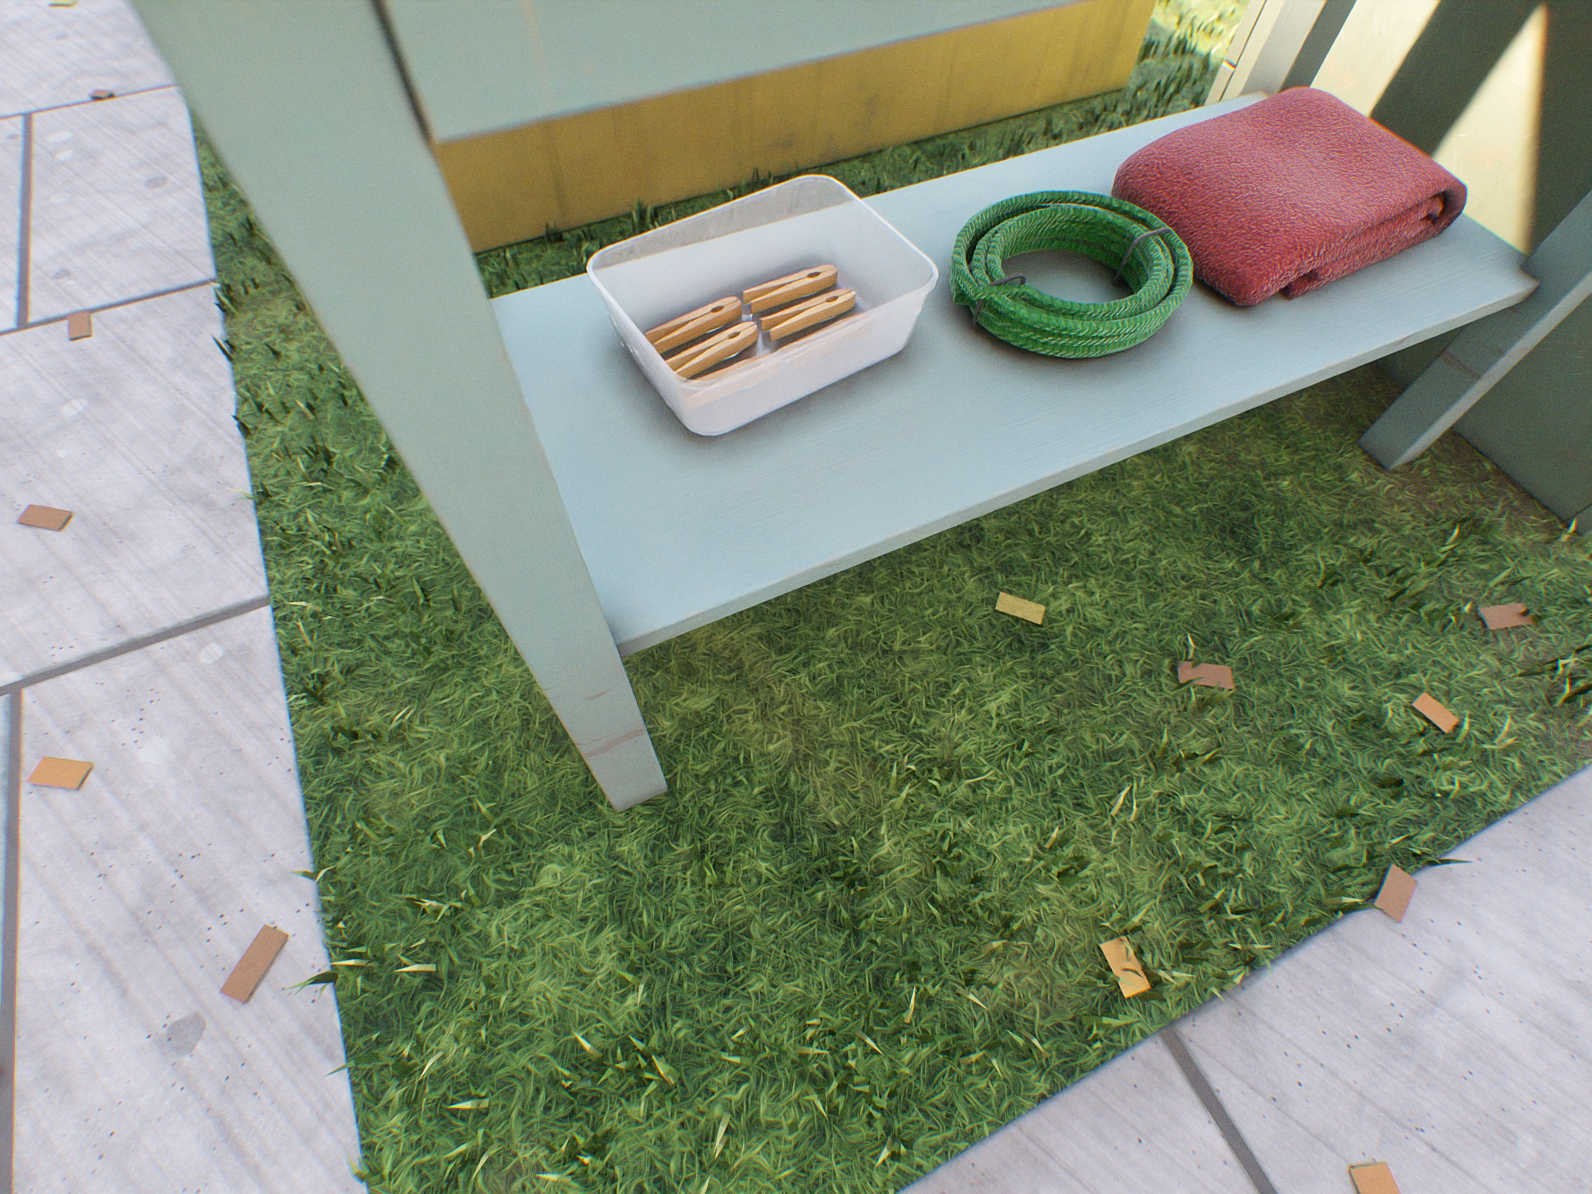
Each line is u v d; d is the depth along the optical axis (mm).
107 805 576
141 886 548
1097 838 579
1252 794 599
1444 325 587
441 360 222
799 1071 500
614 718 451
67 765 588
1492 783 608
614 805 563
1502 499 754
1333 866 573
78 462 739
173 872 553
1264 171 587
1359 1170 478
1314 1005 526
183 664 635
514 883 554
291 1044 502
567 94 180
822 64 908
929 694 636
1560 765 617
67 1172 466
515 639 346
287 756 598
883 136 1019
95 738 602
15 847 561
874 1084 494
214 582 675
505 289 879
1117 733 622
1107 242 588
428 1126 481
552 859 563
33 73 1090
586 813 581
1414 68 718
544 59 172
